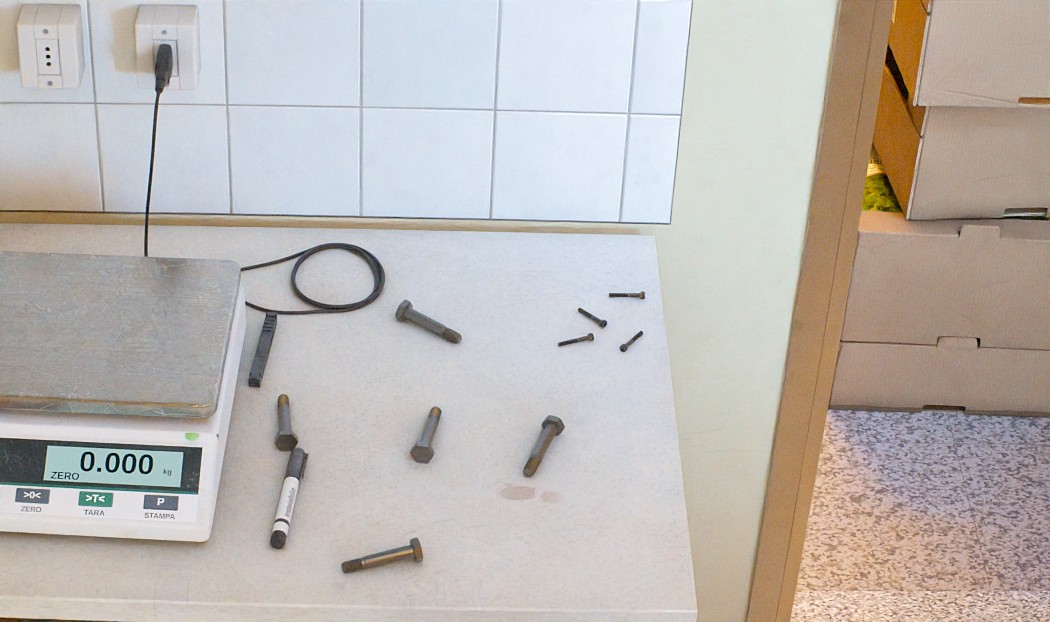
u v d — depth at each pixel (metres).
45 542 2.110
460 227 2.560
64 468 2.114
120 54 2.400
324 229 2.527
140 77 2.365
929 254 3.435
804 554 3.368
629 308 2.439
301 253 2.484
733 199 2.544
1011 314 3.508
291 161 2.496
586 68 2.429
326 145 2.484
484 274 2.475
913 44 3.238
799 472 2.806
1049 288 3.475
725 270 2.609
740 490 2.831
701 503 2.844
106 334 2.196
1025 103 3.270
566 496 2.198
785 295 2.634
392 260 2.487
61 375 2.143
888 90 3.490
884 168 3.541
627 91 2.450
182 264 2.291
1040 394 3.612
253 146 2.482
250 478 2.197
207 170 2.501
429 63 2.420
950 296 3.488
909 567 3.355
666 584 2.108
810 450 2.784
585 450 2.253
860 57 2.420
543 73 2.431
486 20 2.387
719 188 2.534
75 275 2.269
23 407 2.123
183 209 2.534
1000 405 3.627
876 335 3.538
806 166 2.518
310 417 2.273
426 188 2.524
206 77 2.422
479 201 2.538
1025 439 3.601
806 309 2.641
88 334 2.195
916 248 3.429
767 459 2.799
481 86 2.441
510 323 2.409
